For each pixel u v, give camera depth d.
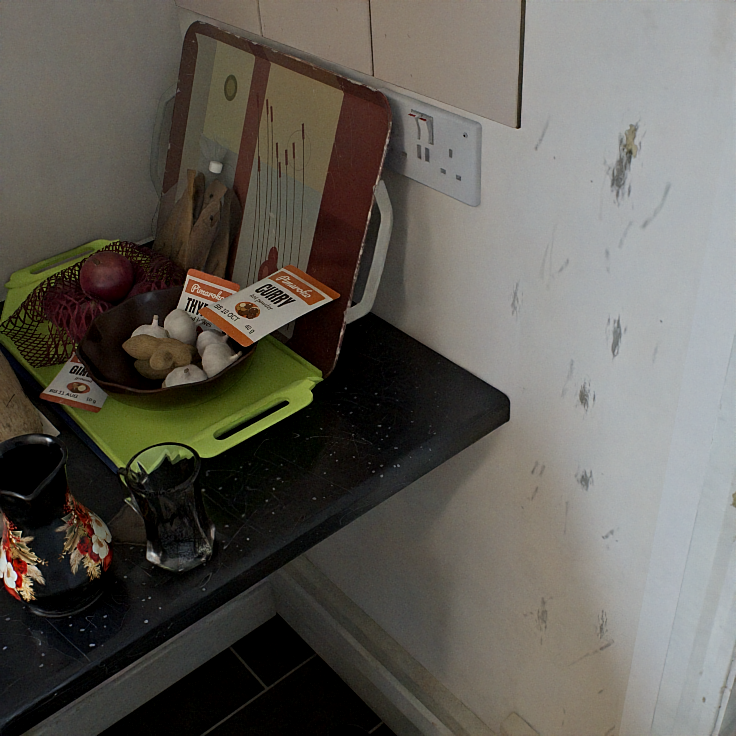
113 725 1.768
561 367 0.950
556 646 1.184
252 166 1.154
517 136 0.861
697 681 0.978
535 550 1.128
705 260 0.757
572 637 1.146
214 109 1.203
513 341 0.992
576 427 0.971
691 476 0.873
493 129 0.881
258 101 1.132
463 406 1.026
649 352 0.848
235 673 1.844
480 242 0.965
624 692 1.109
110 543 0.831
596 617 1.089
